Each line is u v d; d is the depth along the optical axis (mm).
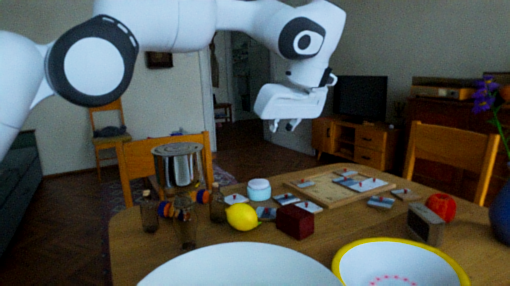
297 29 573
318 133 3541
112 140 3223
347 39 3484
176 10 438
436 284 473
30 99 380
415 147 1302
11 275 1677
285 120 4245
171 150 598
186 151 584
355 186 918
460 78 2371
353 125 3071
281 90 700
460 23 2277
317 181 995
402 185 942
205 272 500
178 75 3878
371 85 2982
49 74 351
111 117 3642
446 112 2116
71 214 2506
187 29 458
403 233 673
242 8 623
